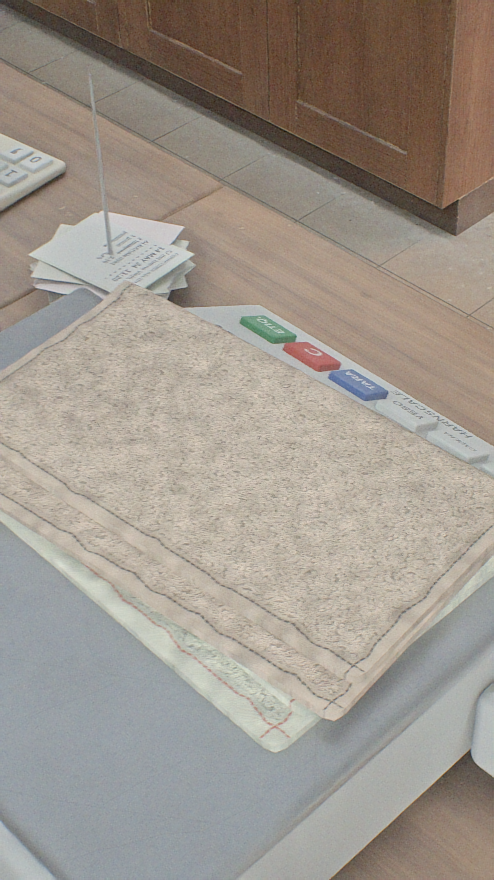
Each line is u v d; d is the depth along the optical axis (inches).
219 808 19.83
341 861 22.69
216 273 36.07
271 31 99.89
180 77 110.64
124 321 26.91
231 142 109.39
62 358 26.20
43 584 23.00
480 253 97.68
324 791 20.10
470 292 94.51
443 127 92.24
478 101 92.96
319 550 22.47
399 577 22.00
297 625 21.37
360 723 20.80
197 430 24.63
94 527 23.23
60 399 25.36
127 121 112.25
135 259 34.25
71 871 19.21
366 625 21.33
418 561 22.23
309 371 29.69
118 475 23.88
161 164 39.94
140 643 22.03
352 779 21.38
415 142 94.75
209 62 106.87
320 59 98.06
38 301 35.46
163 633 21.95
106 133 41.27
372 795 22.26
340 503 23.22
